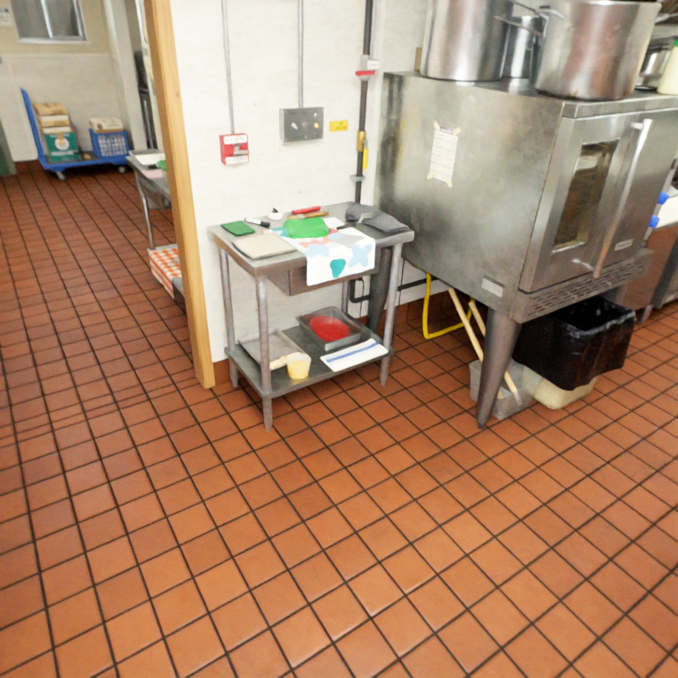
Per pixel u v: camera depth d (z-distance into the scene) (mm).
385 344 2654
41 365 2873
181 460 2309
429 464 2335
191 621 1707
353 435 2481
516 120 1880
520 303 2095
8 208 5006
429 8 2128
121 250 4243
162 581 1820
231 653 1625
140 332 3194
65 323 3255
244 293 2603
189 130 2084
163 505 2097
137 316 3356
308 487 2200
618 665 1632
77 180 5861
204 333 2570
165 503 2105
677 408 2733
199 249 2354
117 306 3459
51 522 2011
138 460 2299
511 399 2665
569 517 2111
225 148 2154
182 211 2215
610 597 1824
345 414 2606
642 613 1778
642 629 1733
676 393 2844
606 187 1996
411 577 1864
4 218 4774
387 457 2363
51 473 2219
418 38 2461
